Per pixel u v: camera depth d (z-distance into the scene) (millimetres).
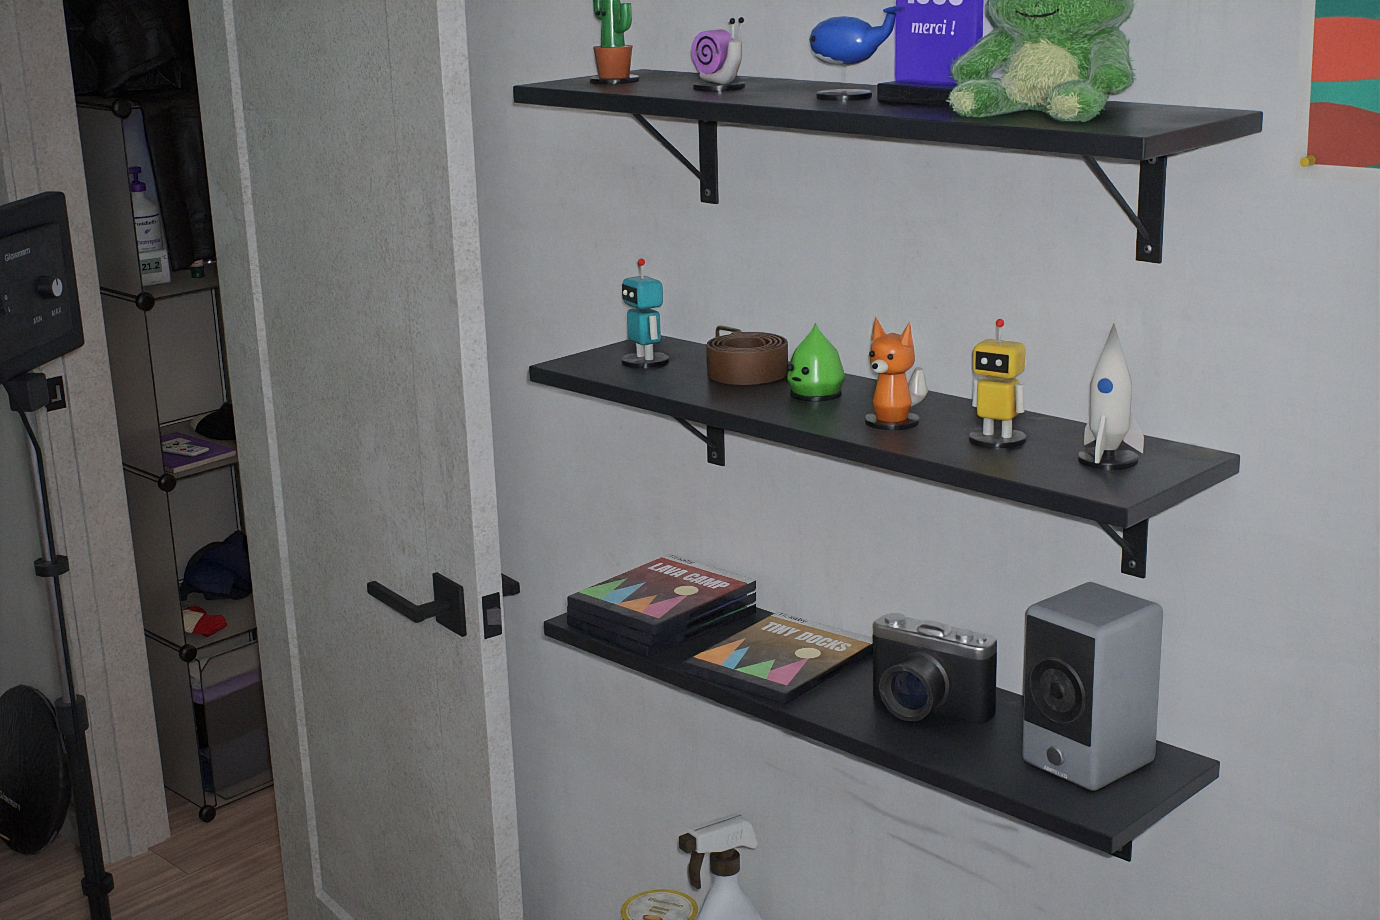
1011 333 1746
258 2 2370
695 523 2127
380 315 2270
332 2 2201
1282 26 1485
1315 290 1519
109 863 3548
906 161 1786
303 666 2718
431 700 2380
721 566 2113
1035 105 1547
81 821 2364
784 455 1998
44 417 3271
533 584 2375
